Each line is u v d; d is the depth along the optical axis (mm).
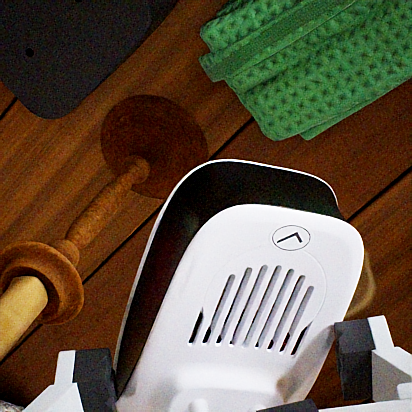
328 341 294
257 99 457
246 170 282
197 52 493
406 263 512
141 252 562
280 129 460
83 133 536
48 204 566
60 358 286
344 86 441
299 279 282
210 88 500
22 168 560
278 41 439
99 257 573
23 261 404
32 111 491
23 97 489
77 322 602
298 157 503
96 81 471
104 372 279
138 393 291
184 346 282
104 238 565
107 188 476
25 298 395
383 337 278
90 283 585
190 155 514
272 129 462
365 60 433
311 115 453
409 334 532
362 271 523
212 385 285
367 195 501
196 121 511
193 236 267
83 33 461
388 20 421
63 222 569
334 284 283
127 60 507
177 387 285
